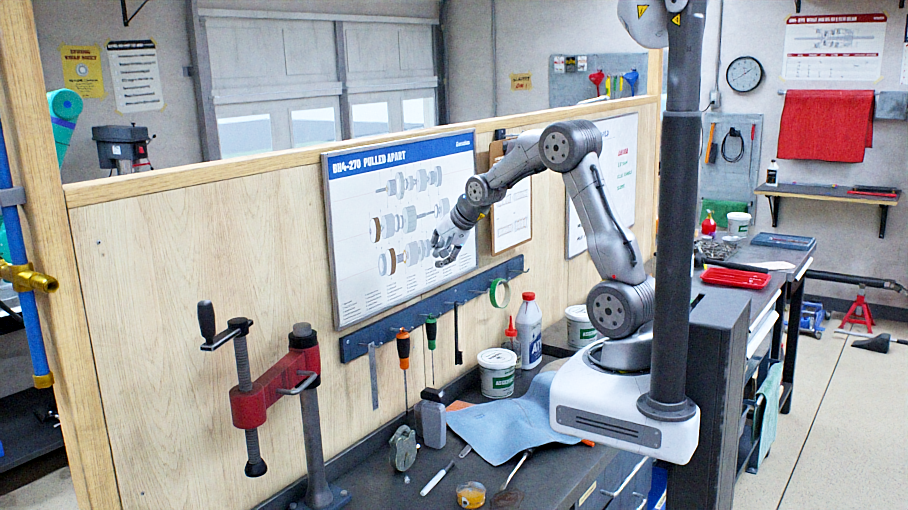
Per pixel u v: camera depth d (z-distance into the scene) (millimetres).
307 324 1379
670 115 947
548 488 1522
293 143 4989
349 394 1614
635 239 1203
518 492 1512
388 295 1664
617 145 2670
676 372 1036
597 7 5417
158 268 1174
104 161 3702
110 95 3900
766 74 4833
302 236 1432
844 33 4501
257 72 4662
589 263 2631
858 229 4722
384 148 1585
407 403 1703
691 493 1149
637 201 2958
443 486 1542
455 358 1865
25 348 3696
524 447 1635
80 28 3716
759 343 2585
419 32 5980
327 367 1542
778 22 4712
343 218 1506
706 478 1129
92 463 1118
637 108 2827
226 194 1267
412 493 1520
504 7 5879
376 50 5574
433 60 6180
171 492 1250
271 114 4795
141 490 1200
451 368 1951
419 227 1729
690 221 979
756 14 4779
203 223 1235
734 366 1123
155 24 4063
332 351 1549
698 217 5326
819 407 3626
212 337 1077
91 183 1075
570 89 5709
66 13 3646
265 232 1352
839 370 4014
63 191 1030
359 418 1654
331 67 5211
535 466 1607
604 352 1207
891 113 4378
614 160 2664
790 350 3457
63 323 1052
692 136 946
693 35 914
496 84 6098
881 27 4374
